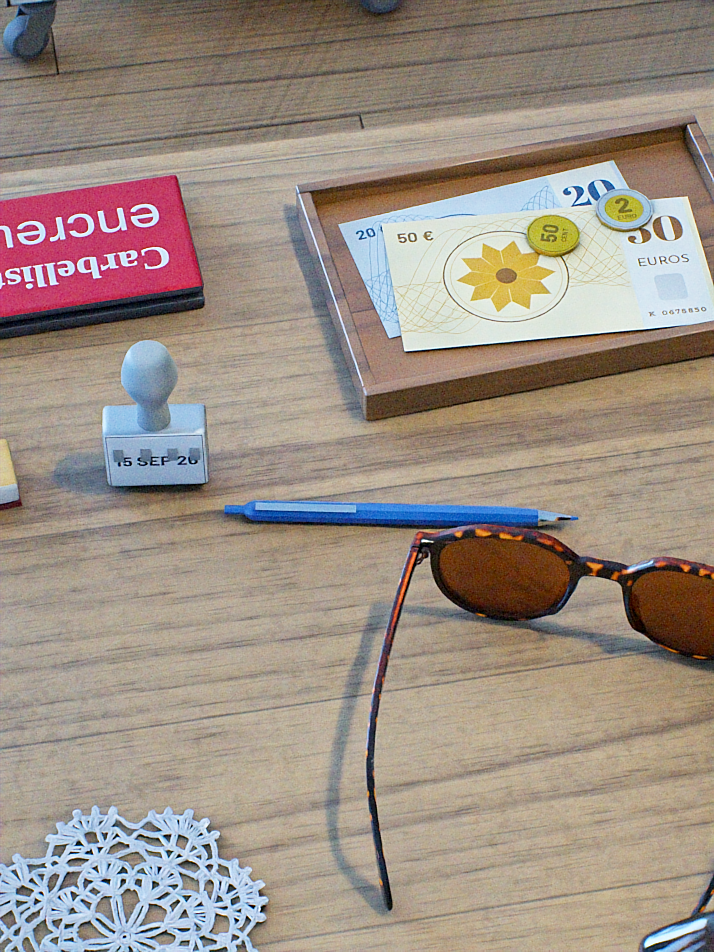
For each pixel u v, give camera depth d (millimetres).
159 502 1022
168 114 2505
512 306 1078
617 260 1095
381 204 1120
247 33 2582
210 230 1120
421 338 1066
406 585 940
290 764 943
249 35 2580
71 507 1021
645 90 2527
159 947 891
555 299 1080
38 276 1082
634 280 1087
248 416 1051
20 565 1002
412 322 1072
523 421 1050
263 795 934
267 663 972
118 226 1101
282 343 1077
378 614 987
